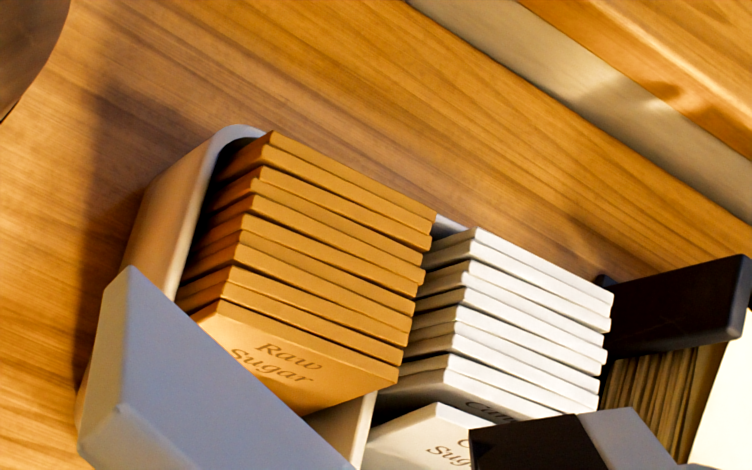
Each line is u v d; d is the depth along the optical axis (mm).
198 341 110
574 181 412
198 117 335
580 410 302
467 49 398
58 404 295
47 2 194
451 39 395
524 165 401
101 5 326
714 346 365
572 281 311
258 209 262
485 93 398
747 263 348
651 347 365
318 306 265
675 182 442
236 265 260
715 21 395
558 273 309
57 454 292
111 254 311
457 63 394
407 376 295
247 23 352
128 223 316
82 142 314
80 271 306
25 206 301
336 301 268
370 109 370
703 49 388
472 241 294
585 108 425
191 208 273
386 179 367
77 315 303
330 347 266
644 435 89
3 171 300
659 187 436
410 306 280
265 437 94
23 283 297
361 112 368
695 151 430
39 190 304
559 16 376
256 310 258
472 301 289
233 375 110
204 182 276
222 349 116
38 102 310
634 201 427
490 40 402
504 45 403
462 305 292
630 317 377
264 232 262
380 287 277
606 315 314
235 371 112
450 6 391
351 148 362
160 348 89
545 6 373
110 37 325
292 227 266
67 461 293
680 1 387
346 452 291
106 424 65
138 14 332
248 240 260
